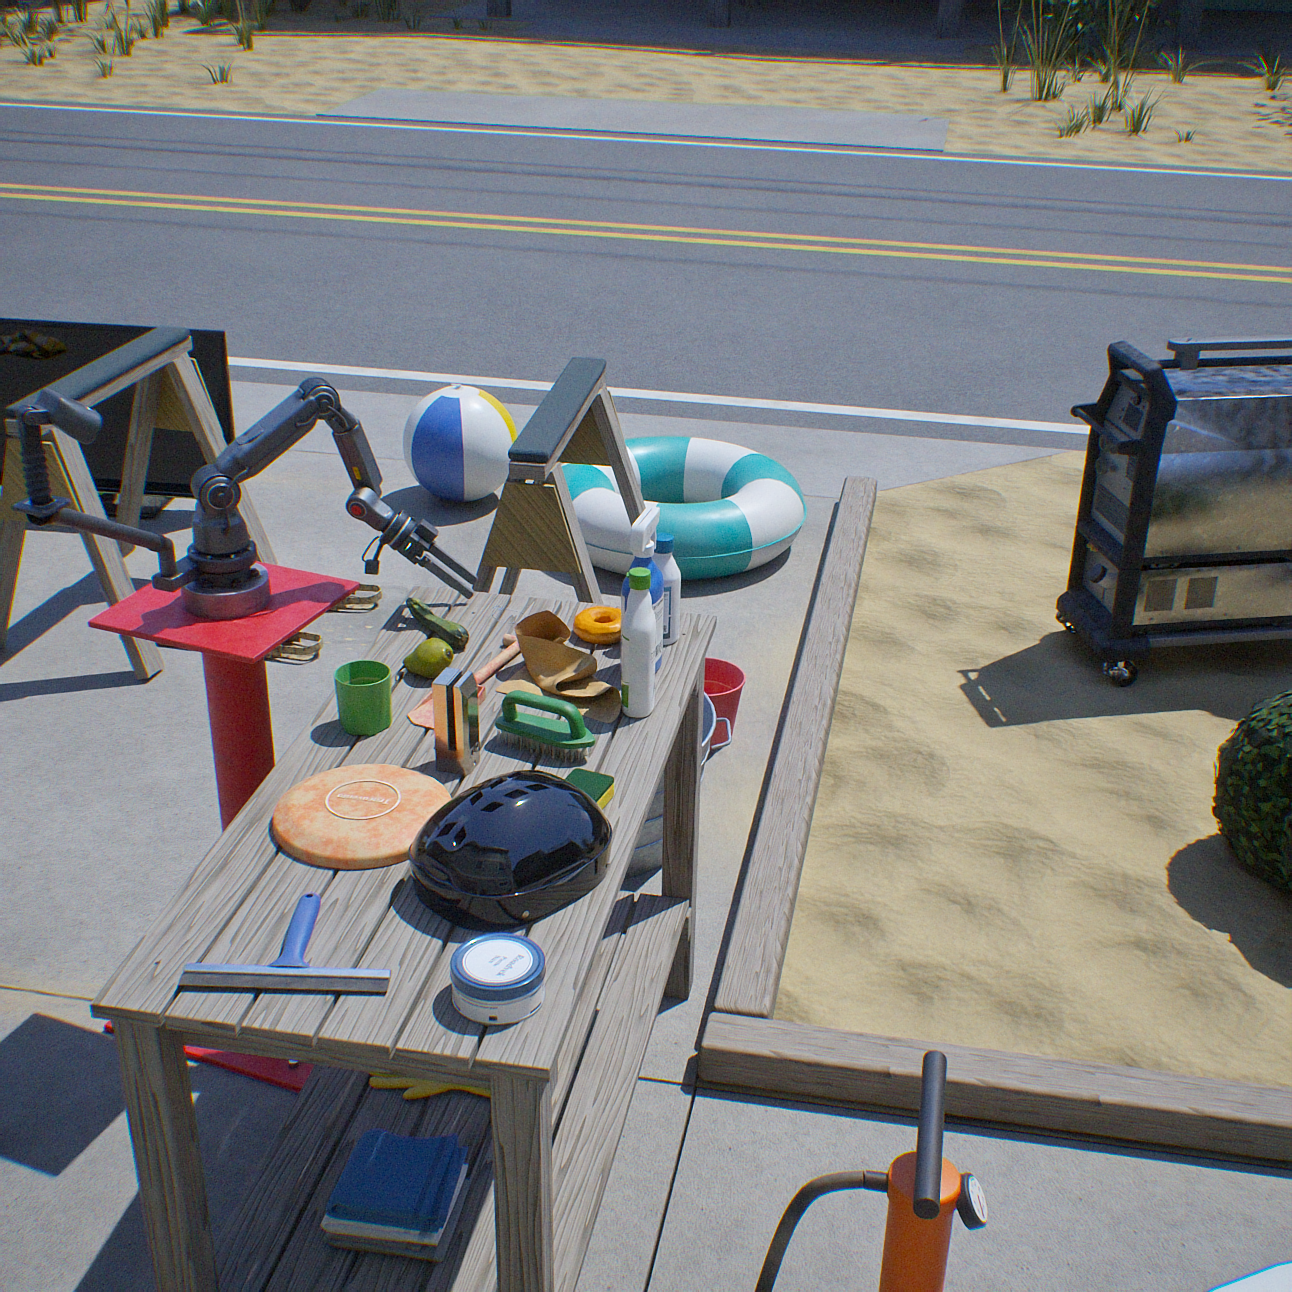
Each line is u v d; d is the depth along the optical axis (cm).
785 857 357.2
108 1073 304.0
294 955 204.1
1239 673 460.8
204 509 276.4
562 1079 270.7
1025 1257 271.0
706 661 422.7
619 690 271.6
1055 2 1567.5
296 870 223.4
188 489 540.6
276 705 429.5
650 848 362.6
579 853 216.5
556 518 401.2
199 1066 306.4
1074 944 347.4
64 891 354.1
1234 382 436.3
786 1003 327.7
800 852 360.6
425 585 497.9
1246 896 364.7
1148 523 432.1
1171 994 333.4
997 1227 276.7
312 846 224.7
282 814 231.0
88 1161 284.2
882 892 362.4
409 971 204.7
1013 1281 266.5
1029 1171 288.4
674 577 281.6
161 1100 204.6
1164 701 444.9
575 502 505.6
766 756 413.1
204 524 277.0
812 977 335.2
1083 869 372.4
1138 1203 282.3
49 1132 290.1
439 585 498.2
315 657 454.2
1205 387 431.6
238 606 281.3
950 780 405.4
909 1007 327.6
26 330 522.3
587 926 214.0
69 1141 288.3
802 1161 289.1
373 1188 237.3
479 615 295.3
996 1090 295.0
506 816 213.1
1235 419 426.3
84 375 435.8
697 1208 278.7
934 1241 212.6
